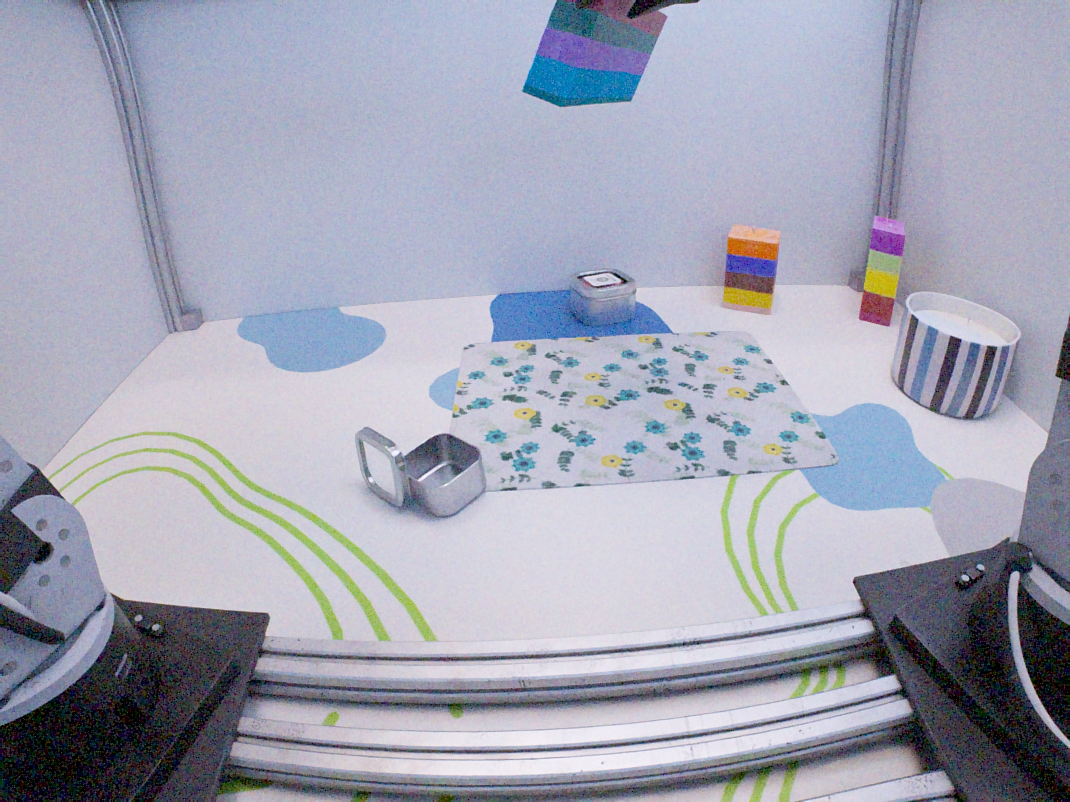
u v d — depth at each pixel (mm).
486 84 739
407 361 730
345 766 271
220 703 293
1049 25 481
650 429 578
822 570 410
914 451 521
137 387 722
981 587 311
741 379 651
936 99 644
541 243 863
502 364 706
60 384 600
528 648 341
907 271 799
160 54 669
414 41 701
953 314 629
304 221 829
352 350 767
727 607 391
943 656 275
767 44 703
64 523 227
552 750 286
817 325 771
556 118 767
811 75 724
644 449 551
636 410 608
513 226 849
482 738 289
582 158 798
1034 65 496
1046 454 227
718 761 271
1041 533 235
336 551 457
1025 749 226
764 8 674
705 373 666
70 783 232
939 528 428
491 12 684
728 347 718
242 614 354
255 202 807
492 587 422
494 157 794
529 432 584
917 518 442
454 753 286
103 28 625
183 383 721
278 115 741
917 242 759
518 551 452
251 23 662
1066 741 212
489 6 679
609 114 765
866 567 406
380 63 714
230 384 708
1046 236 504
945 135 642
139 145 711
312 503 508
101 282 684
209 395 687
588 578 425
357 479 536
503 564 441
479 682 324
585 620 392
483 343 757
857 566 408
